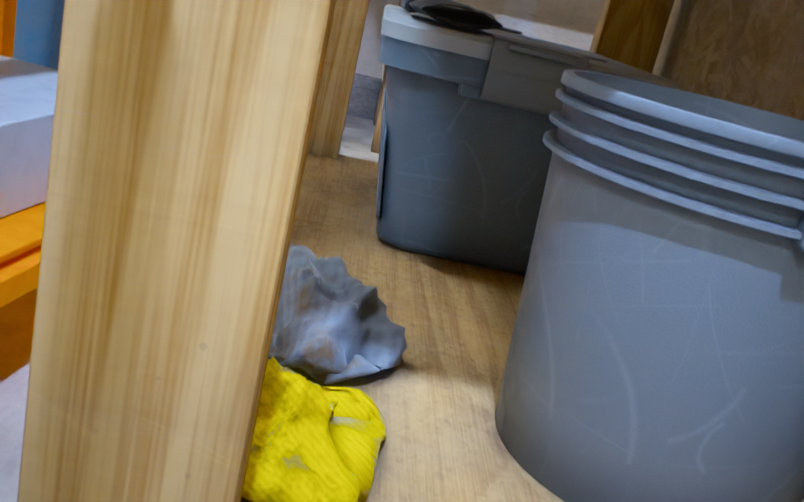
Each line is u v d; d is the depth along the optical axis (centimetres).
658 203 42.9
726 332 42.9
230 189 30.5
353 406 51.8
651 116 42.2
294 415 44.2
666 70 120.7
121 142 29.9
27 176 88.0
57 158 30.1
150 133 29.8
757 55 93.3
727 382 43.7
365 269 80.4
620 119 43.4
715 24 106.6
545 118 81.5
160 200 30.6
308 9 28.6
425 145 83.3
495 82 77.2
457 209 86.1
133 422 33.4
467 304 77.6
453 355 65.9
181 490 34.4
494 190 85.1
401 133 83.3
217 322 32.1
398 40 77.8
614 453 47.0
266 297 31.8
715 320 42.8
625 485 47.1
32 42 210.9
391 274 80.7
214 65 29.1
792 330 42.5
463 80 78.2
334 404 48.5
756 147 39.8
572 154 47.1
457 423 55.6
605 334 46.1
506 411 54.2
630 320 45.0
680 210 42.3
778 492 47.2
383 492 46.3
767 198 39.8
